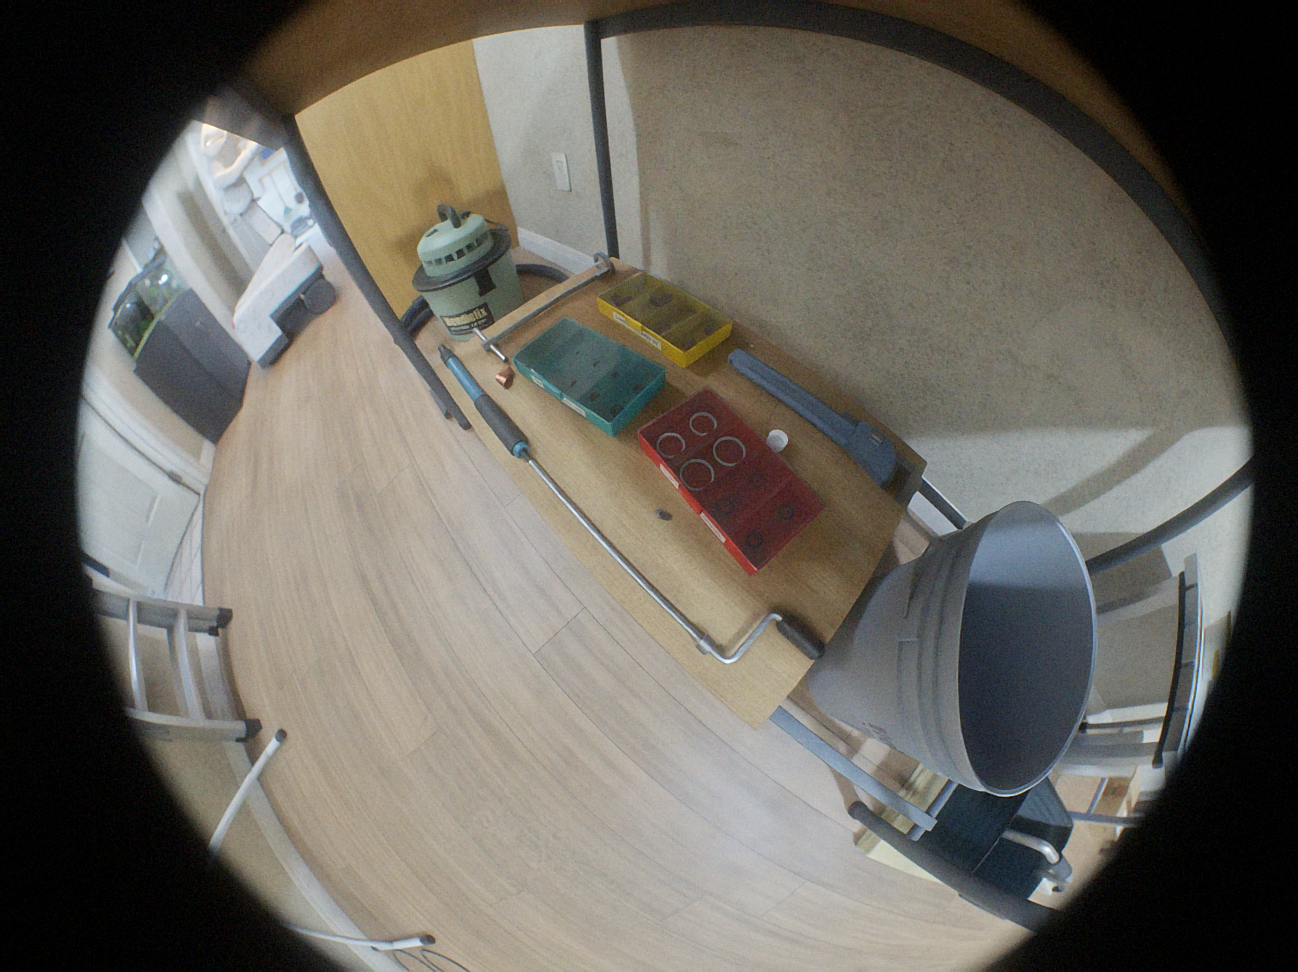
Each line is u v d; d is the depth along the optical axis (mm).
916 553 567
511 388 496
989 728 223
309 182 163
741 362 495
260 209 477
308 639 455
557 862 316
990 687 278
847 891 250
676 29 232
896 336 432
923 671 205
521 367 480
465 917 197
